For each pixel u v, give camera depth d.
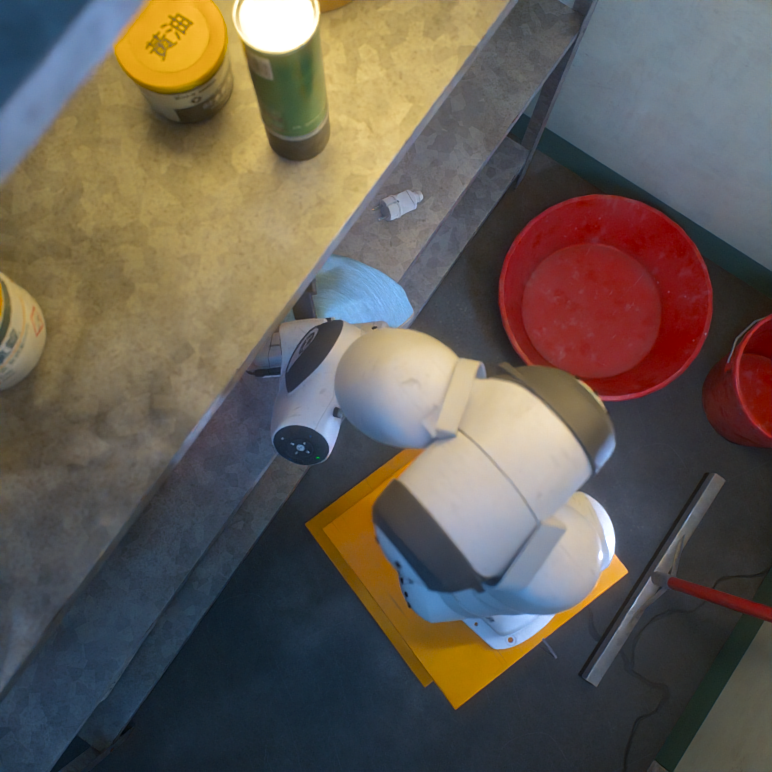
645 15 1.520
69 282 0.852
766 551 2.008
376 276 1.386
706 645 1.973
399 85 0.887
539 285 2.106
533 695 1.954
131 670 1.816
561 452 0.692
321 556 2.002
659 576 1.903
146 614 1.317
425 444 0.750
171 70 0.797
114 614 1.317
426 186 1.431
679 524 1.973
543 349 2.080
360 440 2.047
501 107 1.454
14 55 0.316
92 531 0.813
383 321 1.272
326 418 1.052
